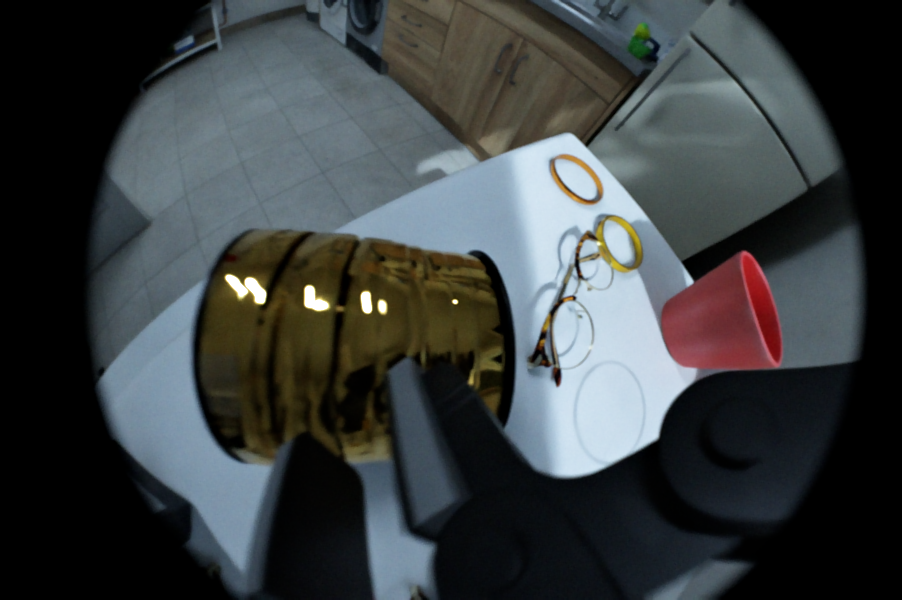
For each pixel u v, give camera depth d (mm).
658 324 227
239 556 69
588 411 170
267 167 997
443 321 71
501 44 830
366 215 170
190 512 65
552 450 152
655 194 749
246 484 90
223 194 881
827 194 447
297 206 991
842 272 294
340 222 1035
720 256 975
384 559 99
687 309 196
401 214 176
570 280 206
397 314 65
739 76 358
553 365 161
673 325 209
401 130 1332
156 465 67
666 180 695
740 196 537
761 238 760
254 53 1223
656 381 202
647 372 202
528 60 810
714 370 242
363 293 64
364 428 59
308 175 1056
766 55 258
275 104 1128
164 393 86
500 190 215
